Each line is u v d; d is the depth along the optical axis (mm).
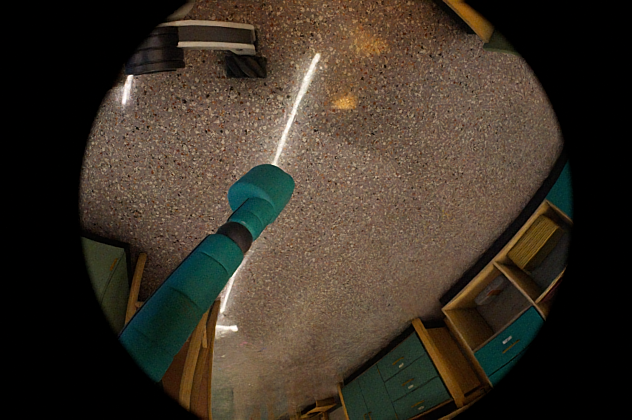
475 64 671
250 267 936
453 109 752
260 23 486
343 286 1191
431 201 990
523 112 837
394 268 1219
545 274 1350
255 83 563
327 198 834
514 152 958
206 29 266
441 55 632
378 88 651
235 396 1895
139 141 558
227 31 288
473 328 1499
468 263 1441
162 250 776
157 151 588
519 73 723
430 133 786
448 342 1736
